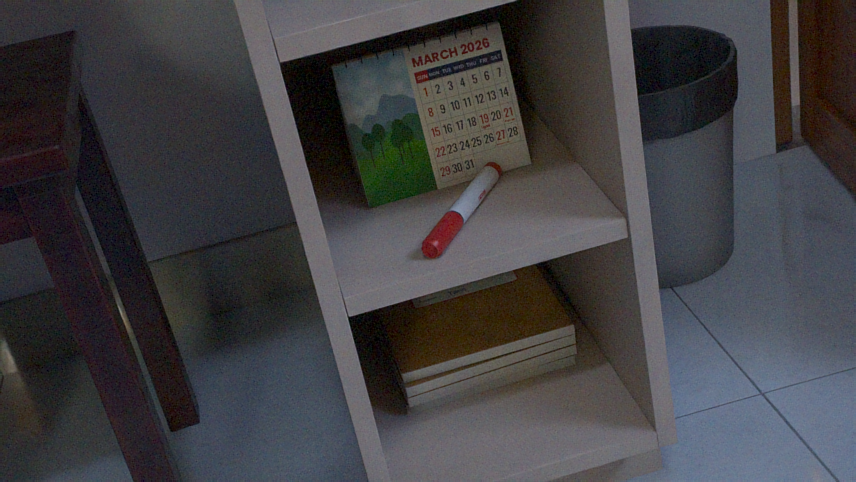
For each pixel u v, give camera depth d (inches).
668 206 51.22
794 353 47.85
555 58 39.36
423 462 40.90
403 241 37.60
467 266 35.67
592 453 39.78
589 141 37.96
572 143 40.20
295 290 59.83
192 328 58.79
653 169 50.23
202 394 53.51
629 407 41.35
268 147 56.54
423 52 39.33
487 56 39.68
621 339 41.06
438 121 39.82
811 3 57.68
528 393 43.12
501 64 39.80
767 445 43.52
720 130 50.59
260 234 58.08
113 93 53.83
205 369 55.28
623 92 34.01
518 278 46.62
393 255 36.93
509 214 37.79
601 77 34.71
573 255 44.76
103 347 38.14
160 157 55.63
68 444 52.26
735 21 58.92
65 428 53.38
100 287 37.20
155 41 53.18
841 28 55.47
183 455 49.83
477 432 41.74
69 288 36.98
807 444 43.24
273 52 31.26
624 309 39.49
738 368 47.66
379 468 38.15
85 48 52.69
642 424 40.44
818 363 47.05
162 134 55.15
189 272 58.11
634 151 34.95
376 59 39.14
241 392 53.02
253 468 48.11
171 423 51.18
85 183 45.57
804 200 58.06
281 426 50.19
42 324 57.69
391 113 39.53
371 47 54.56
